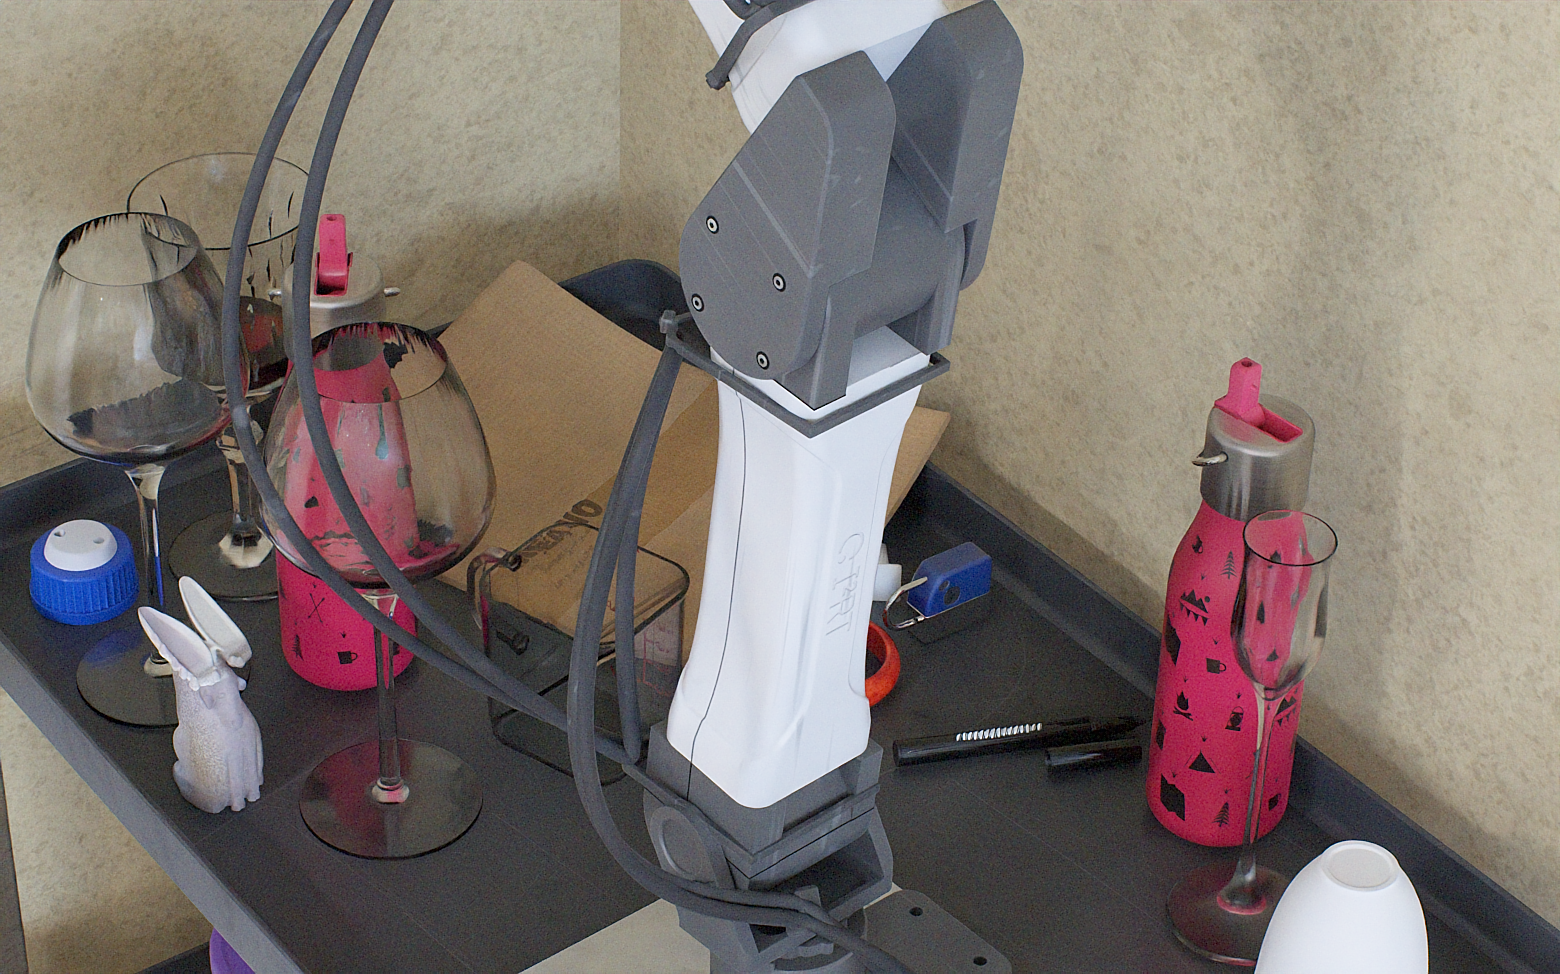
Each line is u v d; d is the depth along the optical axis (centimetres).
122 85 177.7
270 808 158.4
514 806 159.0
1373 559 158.6
